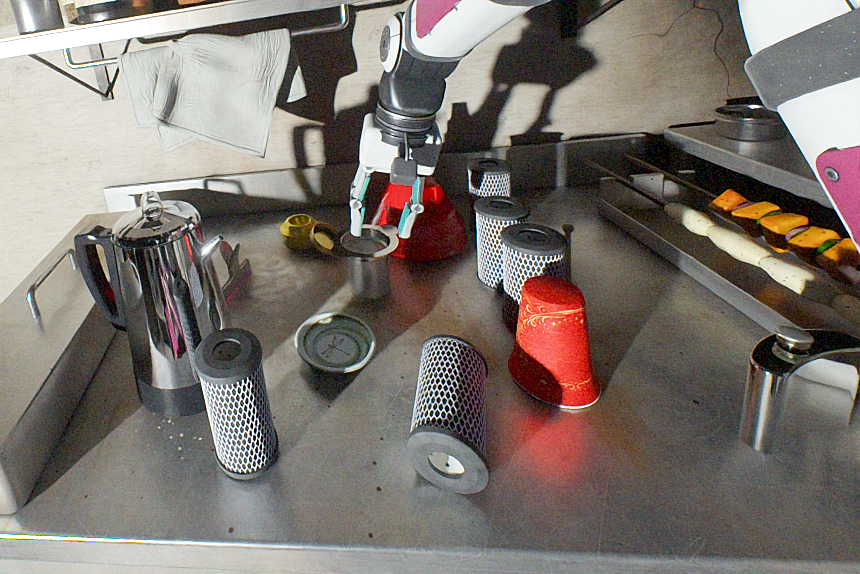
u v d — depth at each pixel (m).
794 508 0.334
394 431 0.440
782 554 0.311
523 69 0.821
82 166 0.993
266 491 0.405
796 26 0.117
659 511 0.345
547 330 0.432
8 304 0.614
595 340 0.505
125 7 0.608
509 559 0.335
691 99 0.799
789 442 0.376
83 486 0.436
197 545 0.375
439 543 0.348
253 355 0.406
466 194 0.880
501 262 0.585
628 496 0.358
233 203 0.950
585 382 0.433
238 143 0.744
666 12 0.767
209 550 0.374
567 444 0.403
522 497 0.369
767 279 0.546
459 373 0.426
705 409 0.413
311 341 0.558
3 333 0.554
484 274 0.611
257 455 0.414
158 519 0.397
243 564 0.374
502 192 0.699
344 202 0.918
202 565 0.380
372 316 0.597
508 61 0.821
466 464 0.364
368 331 0.543
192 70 0.715
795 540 0.317
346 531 0.365
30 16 0.633
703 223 0.575
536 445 0.406
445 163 0.869
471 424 0.383
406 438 0.394
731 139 0.716
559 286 0.447
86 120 0.962
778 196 0.792
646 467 0.375
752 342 0.471
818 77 0.113
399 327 0.571
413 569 0.350
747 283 0.545
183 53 0.713
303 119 0.900
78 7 0.621
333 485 0.401
